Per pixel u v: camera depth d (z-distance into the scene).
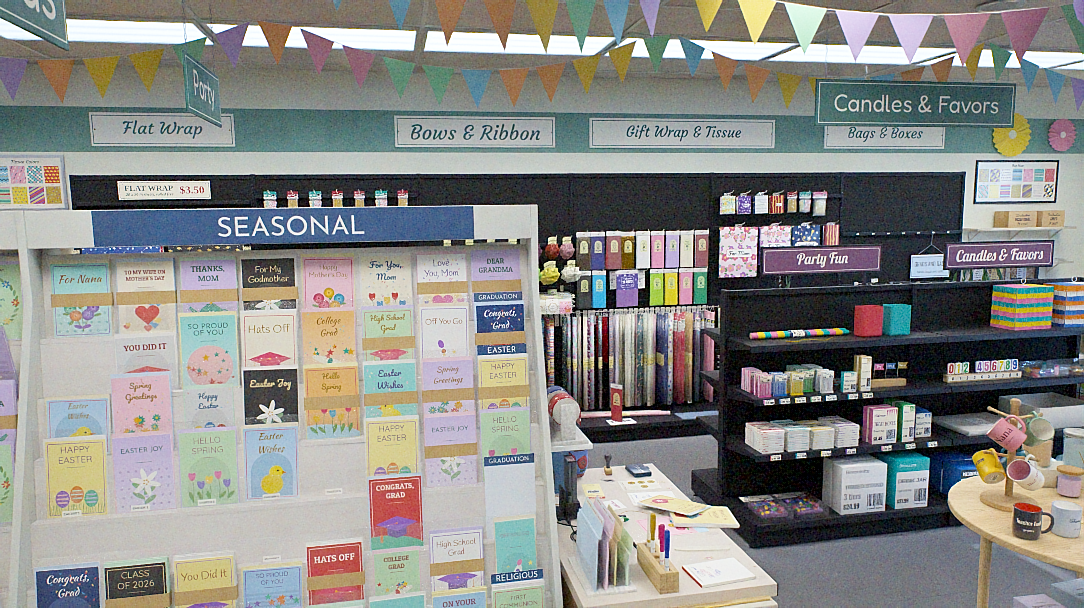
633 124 6.111
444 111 5.810
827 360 4.405
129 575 1.674
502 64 5.471
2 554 1.670
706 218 6.269
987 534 2.450
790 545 4.045
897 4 3.982
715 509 2.237
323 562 1.764
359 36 4.457
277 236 1.828
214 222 1.795
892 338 4.127
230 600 1.719
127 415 1.763
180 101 5.427
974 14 3.043
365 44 4.671
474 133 5.864
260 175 5.514
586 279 6.030
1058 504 2.453
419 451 1.868
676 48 4.914
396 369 1.881
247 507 1.770
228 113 5.502
